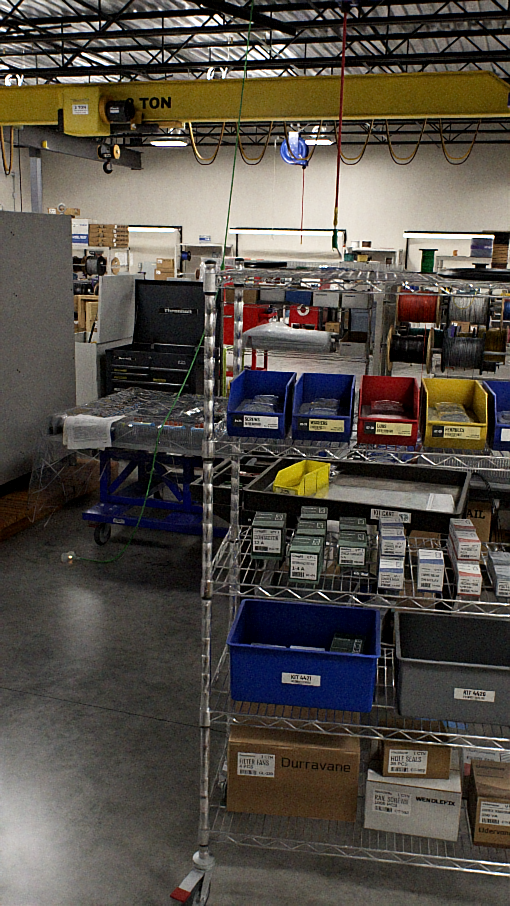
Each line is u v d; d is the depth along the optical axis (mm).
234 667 2222
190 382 6660
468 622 2398
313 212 17525
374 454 4369
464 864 2542
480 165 16373
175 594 4429
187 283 7111
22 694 3423
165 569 4762
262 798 2346
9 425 5603
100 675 3587
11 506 5415
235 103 9400
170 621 4113
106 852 2553
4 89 10181
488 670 2126
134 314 7382
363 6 8566
